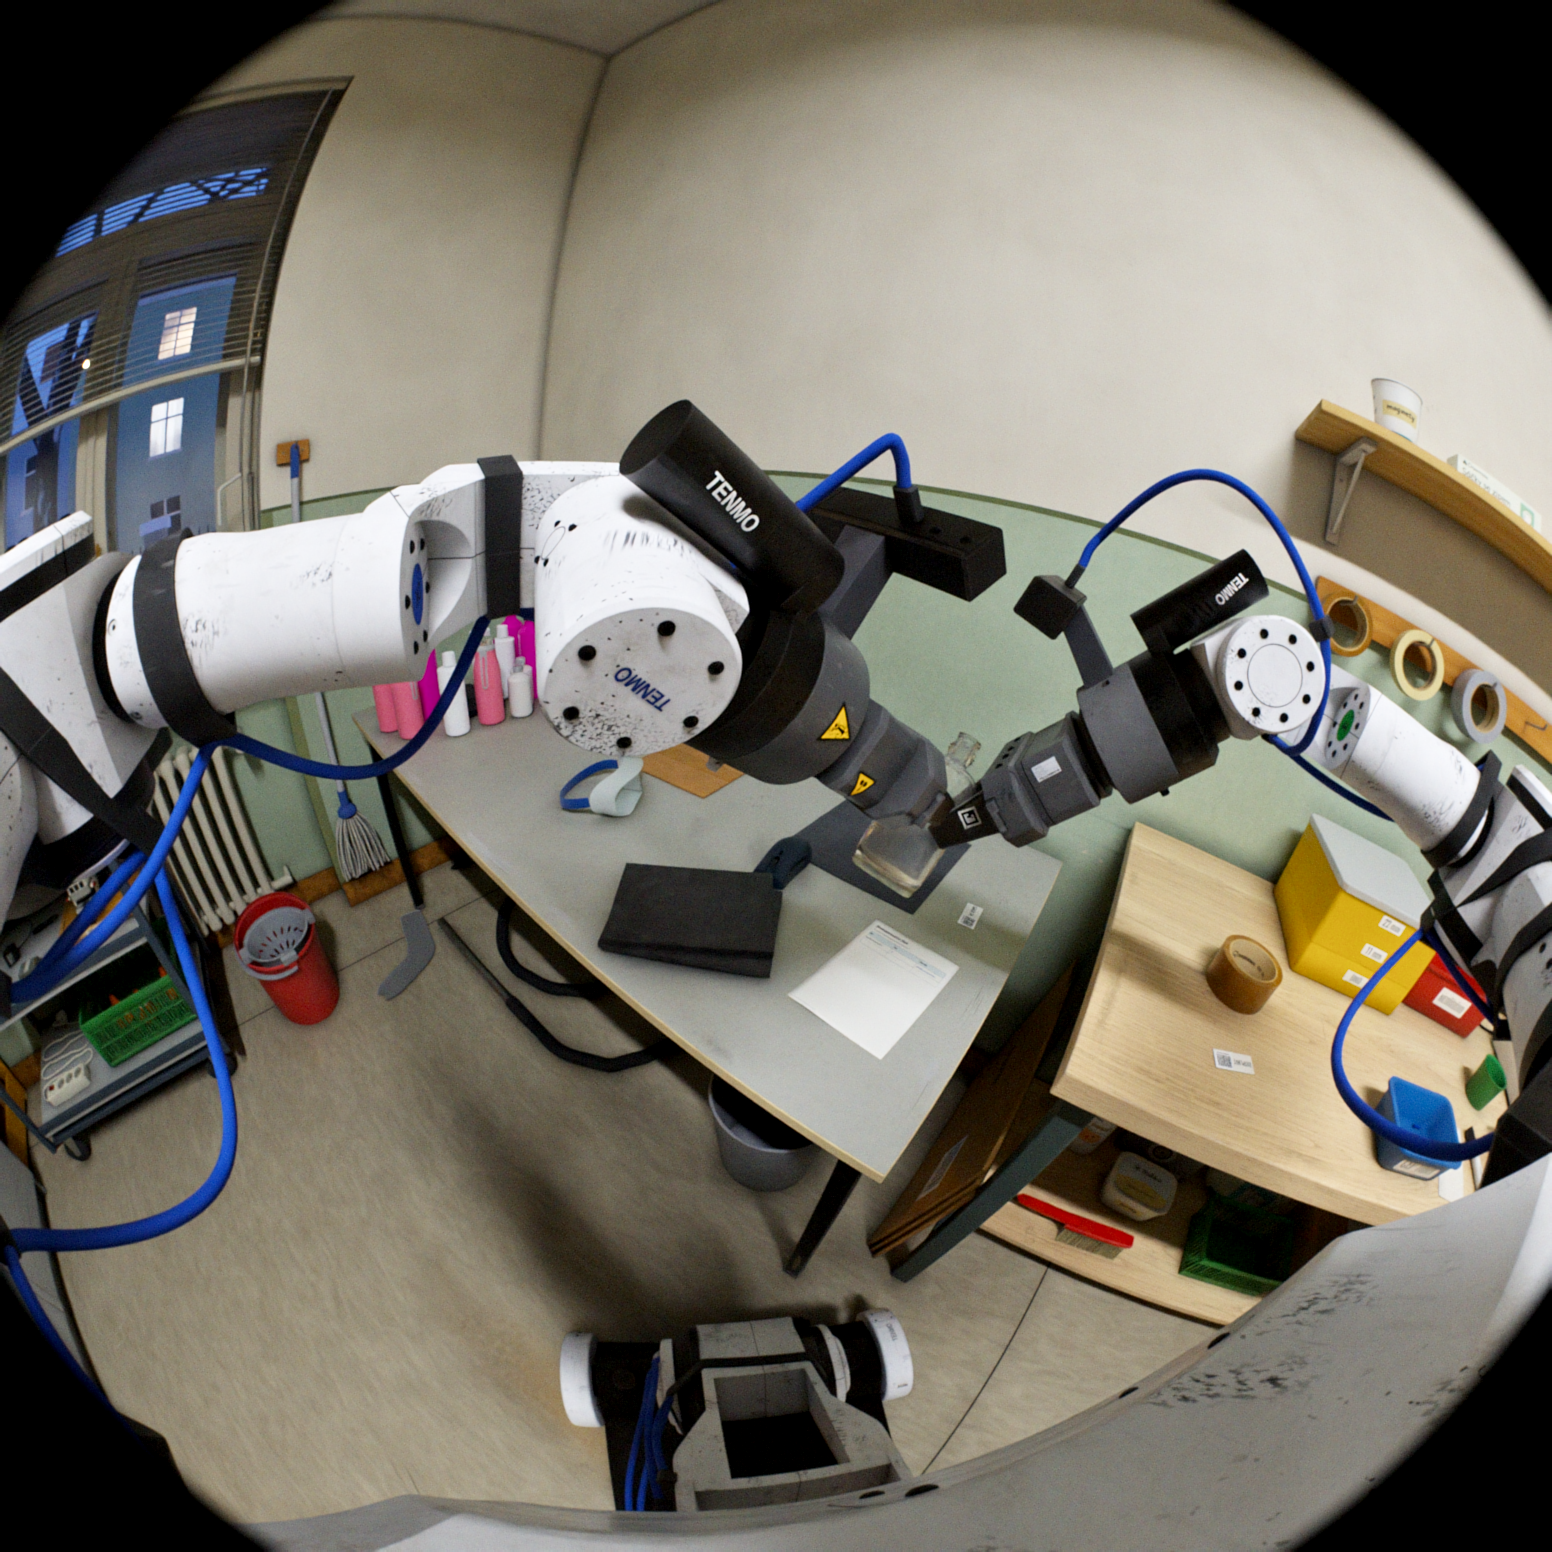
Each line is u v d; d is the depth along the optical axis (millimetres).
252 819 1320
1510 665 327
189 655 111
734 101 666
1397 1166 246
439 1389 500
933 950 792
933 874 953
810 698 236
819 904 863
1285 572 608
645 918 756
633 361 1222
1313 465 502
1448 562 378
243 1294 457
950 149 554
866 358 896
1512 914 110
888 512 253
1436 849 184
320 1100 989
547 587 166
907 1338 755
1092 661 320
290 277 618
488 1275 767
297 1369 378
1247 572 243
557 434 1500
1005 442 823
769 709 226
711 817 1047
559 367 1390
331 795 1454
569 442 1480
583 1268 837
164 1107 725
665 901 792
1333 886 516
